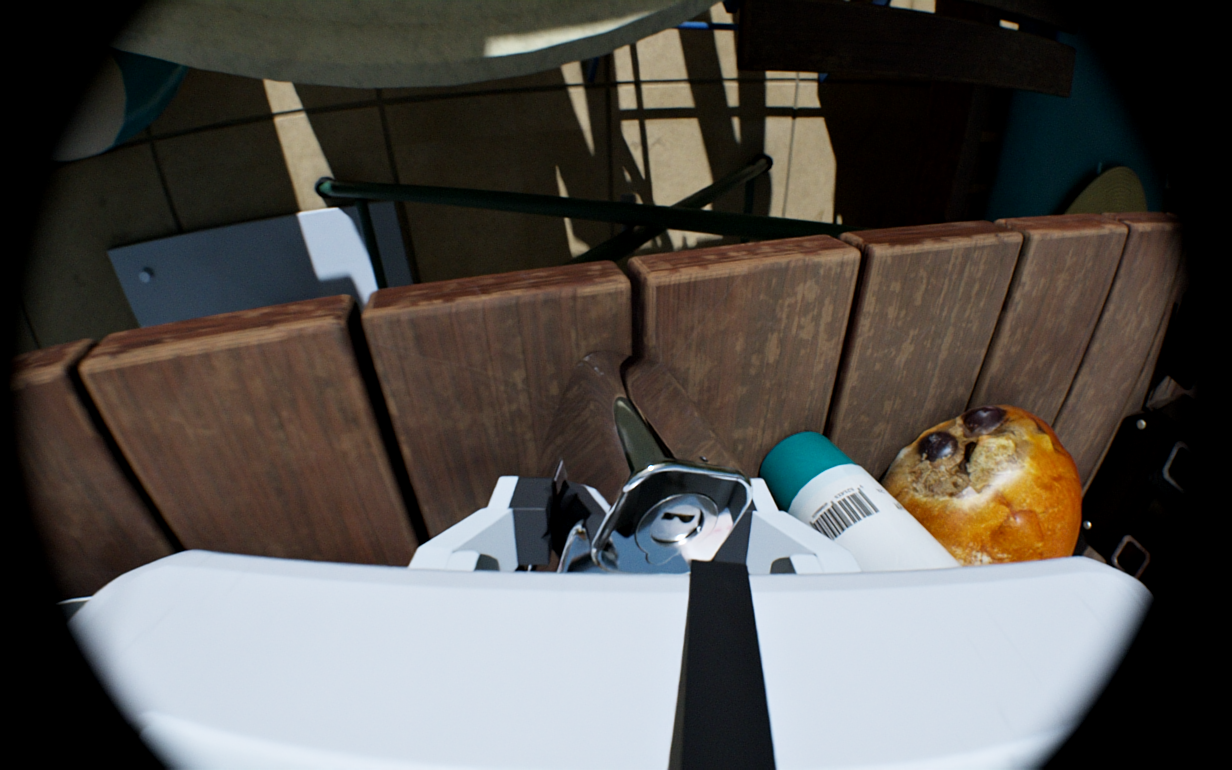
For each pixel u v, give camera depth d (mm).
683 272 143
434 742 62
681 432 118
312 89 675
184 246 714
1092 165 653
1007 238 167
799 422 183
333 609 82
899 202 1017
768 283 150
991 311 182
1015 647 71
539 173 816
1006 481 174
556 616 82
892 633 77
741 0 352
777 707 66
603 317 142
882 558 137
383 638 77
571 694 69
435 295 134
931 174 695
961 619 78
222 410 126
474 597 86
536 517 126
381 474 148
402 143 743
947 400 201
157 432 124
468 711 66
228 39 143
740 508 117
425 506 159
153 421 122
